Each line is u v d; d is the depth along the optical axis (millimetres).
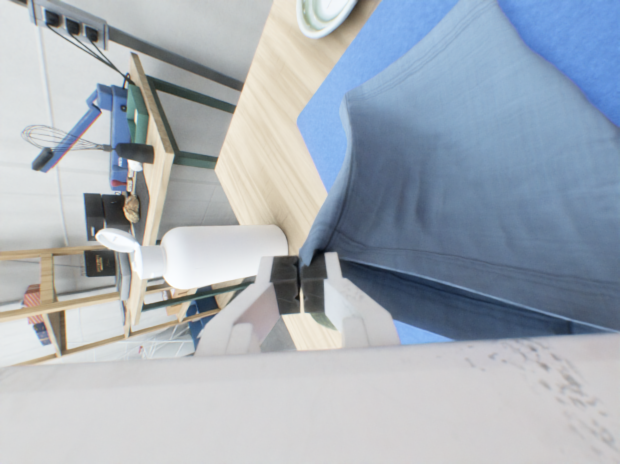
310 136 288
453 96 172
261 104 363
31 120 946
